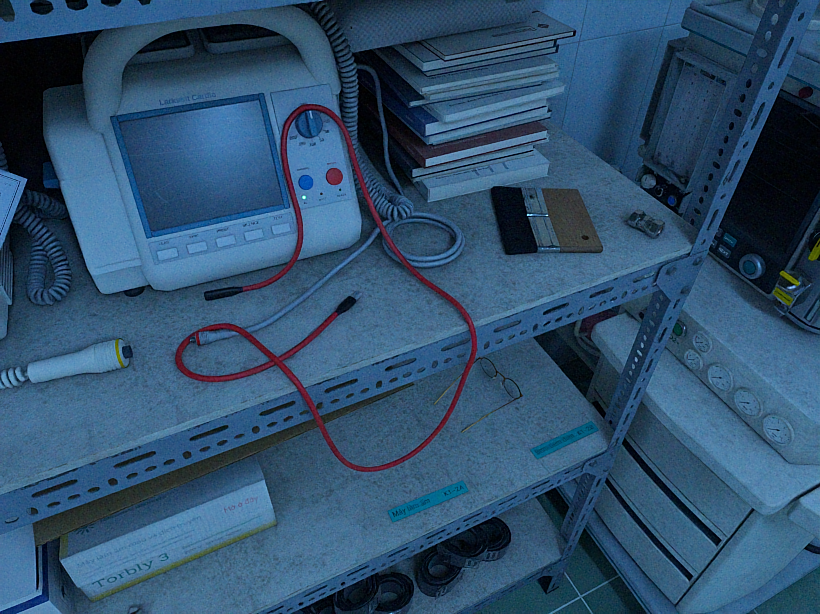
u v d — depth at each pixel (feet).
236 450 3.259
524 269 2.665
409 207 2.735
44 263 2.507
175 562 3.260
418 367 2.450
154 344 2.300
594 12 4.417
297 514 3.537
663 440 4.251
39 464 1.923
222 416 2.114
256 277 2.588
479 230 2.863
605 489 5.121
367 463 3.790
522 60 2.810
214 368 2.222
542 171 3.196
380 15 2.457
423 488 3.675
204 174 2.307
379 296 2.519
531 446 3.906
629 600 5.468
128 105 2.174
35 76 2.627
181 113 2.237
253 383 2.176
